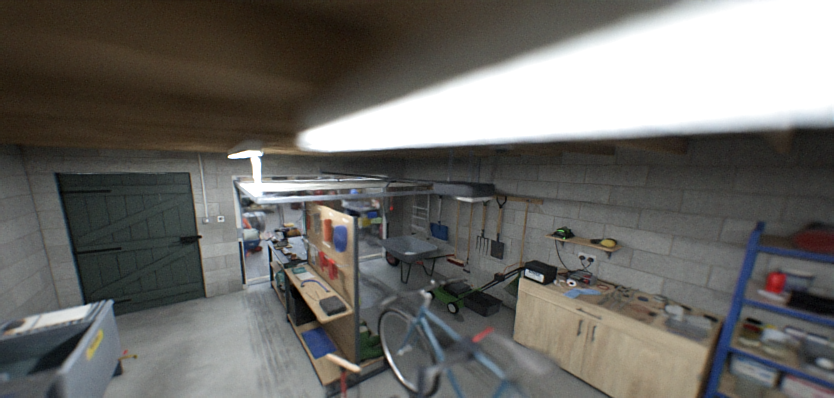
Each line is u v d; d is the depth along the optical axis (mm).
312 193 8233
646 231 2190
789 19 90
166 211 3072
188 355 2400
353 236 1900
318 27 416
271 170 3592
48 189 2535
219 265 3436
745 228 1780
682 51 111
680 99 852
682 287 2050
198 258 3320
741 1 96
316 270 2728
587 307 2044
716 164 1855
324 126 436
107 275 2883
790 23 90
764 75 121
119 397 1963
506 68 172
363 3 372
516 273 2886
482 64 195
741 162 1767
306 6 381
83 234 2732
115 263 2903
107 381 1885
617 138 1170
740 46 101
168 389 2039
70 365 1447
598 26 139
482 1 363
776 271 1697
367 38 463
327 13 398
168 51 325
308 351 2331
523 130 802
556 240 2776
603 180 2395
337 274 2066
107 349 1944
